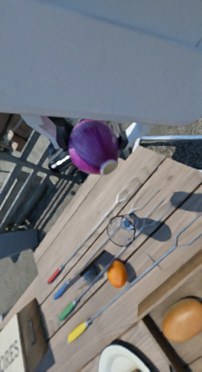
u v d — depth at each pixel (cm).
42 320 49.1
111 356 30.7
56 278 49.9
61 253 51.6
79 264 44.9
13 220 191.0
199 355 22.8
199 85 5.4
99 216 44.6
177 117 7.4
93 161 9.4
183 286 26.3
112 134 9.7
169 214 31.8
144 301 29.5
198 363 22.6
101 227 43.0
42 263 101.4
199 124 92.6
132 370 28.5
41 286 54.2
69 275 46.4
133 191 39.0
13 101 5.1
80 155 9.4
